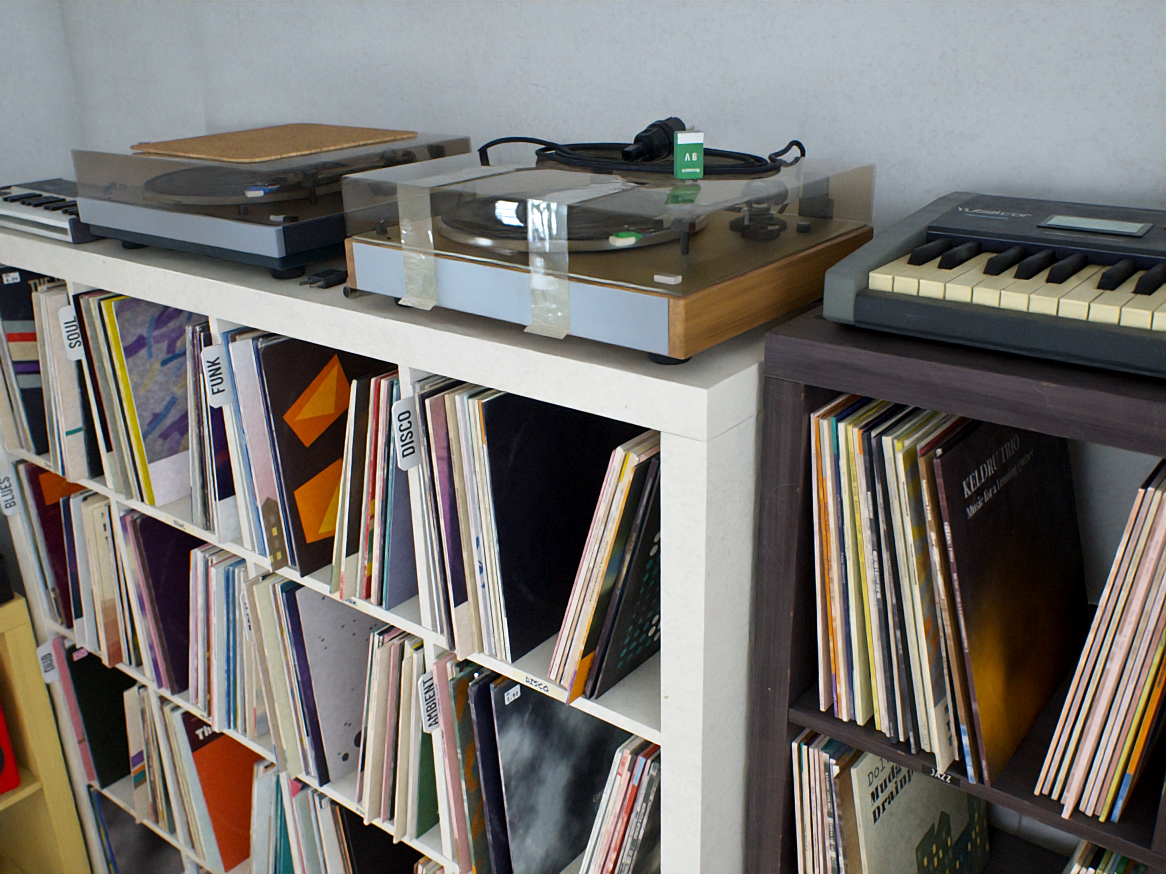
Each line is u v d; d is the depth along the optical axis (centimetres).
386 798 153.8
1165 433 83.5
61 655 210.8
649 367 104.6
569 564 134.0
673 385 100.6
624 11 149.9
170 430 169.8
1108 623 93.2
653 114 152.1
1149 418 83.9
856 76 133.0
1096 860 101.2
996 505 104.7
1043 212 110.3
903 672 105.1
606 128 157.5
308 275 141.6
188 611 184.8
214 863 197.7
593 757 148.2
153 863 234.8
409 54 176.5
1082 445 129.9
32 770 221.8
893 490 100.9
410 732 143.6
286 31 192.5
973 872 140.0
